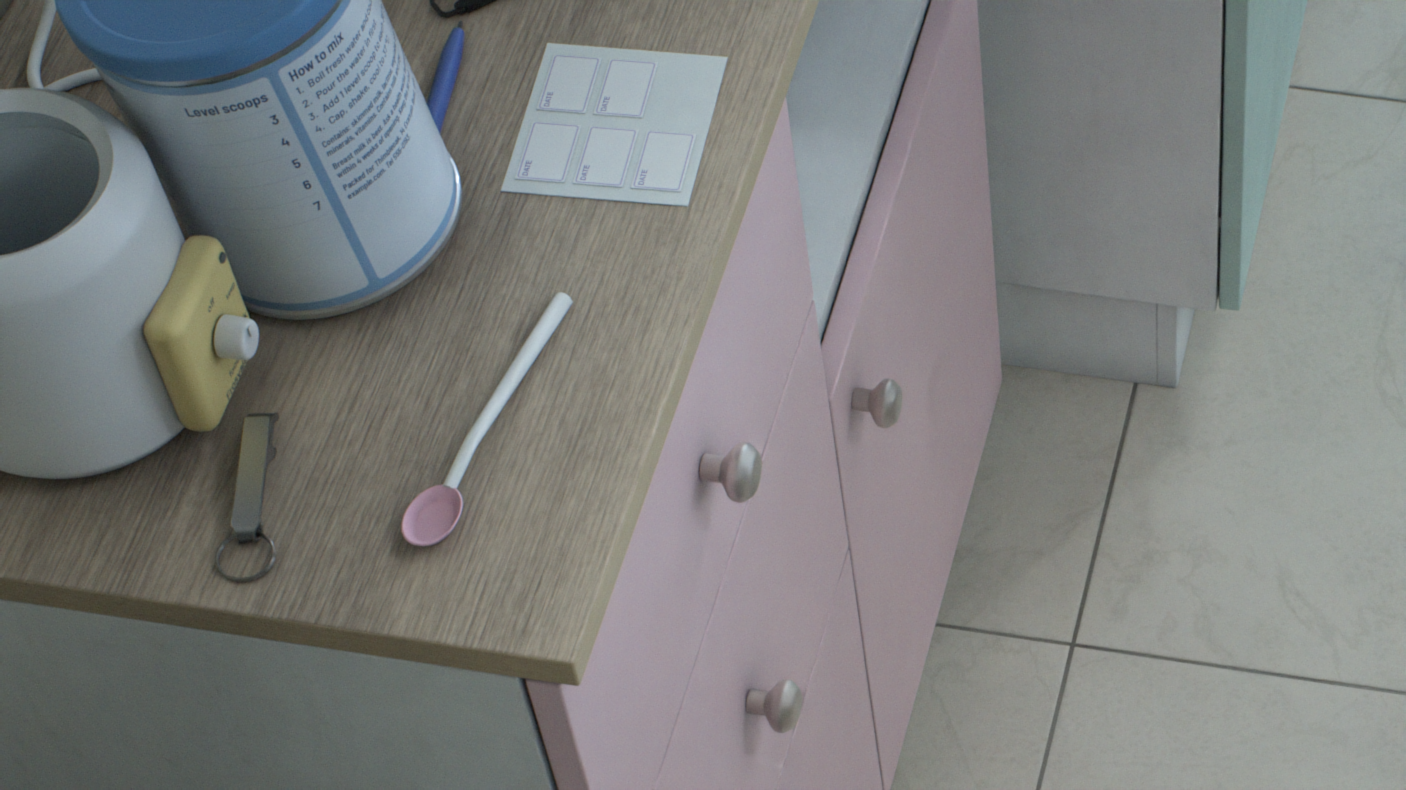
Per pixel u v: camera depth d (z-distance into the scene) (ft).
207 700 4.501
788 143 5.140
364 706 4.436
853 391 5.925
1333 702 7.311
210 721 4.550
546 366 4.547
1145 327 7.689
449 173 4.630
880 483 6.311
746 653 5.373
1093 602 7.477
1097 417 7.809
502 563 4.340
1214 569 7.535
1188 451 7.746
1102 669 7.364
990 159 7.273
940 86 6.325
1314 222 8.193
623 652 4.600
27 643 4.459
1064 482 7.689
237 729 4.555
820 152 6.066
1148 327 7.687
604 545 4.359
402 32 4.947
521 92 4.871
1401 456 7.739
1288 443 7.762
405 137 4.460
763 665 5.514
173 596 4.305
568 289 4.634
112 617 4.359
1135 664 7.372
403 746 4.510
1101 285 7.569
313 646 4.330
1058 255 7.507
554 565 4.338
